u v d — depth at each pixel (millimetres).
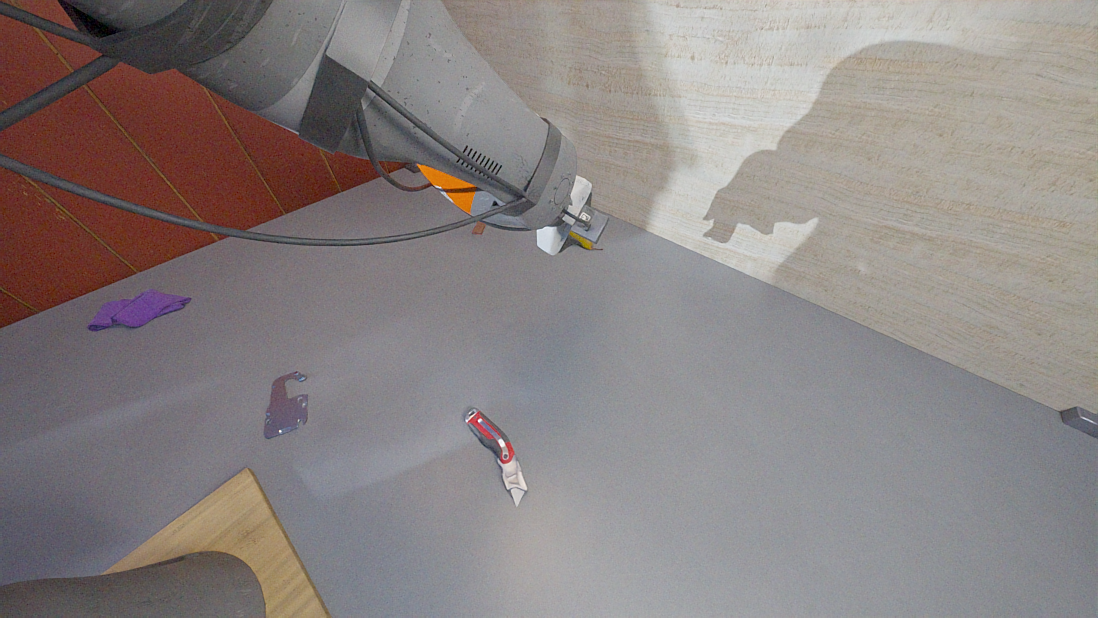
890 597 419
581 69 822
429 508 480
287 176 1122
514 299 766
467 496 491
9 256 781
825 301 753
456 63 223
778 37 567
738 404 597
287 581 412
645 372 640
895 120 532
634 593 420
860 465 528
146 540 448
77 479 497
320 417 570
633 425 568
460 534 459
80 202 822
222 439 542
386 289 782
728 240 821
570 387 616
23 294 823
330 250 878
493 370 638
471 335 694
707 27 621
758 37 583
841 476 517
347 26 166
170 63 150
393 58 193
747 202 745
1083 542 460
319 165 1177
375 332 696
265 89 174
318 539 453
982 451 545
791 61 573
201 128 918
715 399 603
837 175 617
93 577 310
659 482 508
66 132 759
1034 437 562
